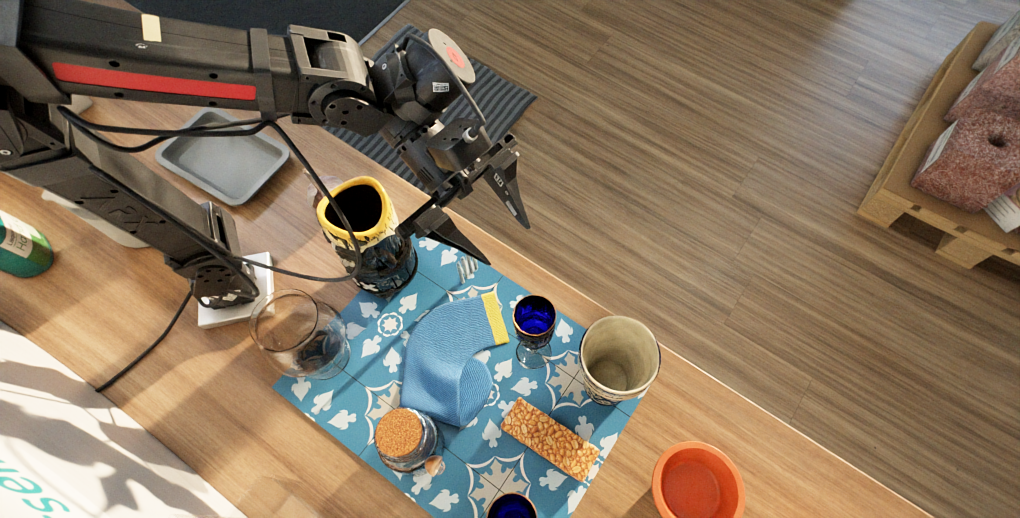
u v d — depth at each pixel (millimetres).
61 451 519
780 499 697
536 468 706
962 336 1734
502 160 633
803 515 690
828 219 1897
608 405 731
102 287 803
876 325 1745
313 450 715
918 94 2114
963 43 2050
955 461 1587
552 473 704
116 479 534
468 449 714
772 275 1811
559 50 2198
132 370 755
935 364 1697
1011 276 1816
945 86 1935
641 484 701
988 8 2279
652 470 708
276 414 733
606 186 1945
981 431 1621
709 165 1983
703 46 2209
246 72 476
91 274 811
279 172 885
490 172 643
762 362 1693
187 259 661
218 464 708
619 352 712
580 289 1785
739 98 2105
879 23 2259
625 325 659
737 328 1736
